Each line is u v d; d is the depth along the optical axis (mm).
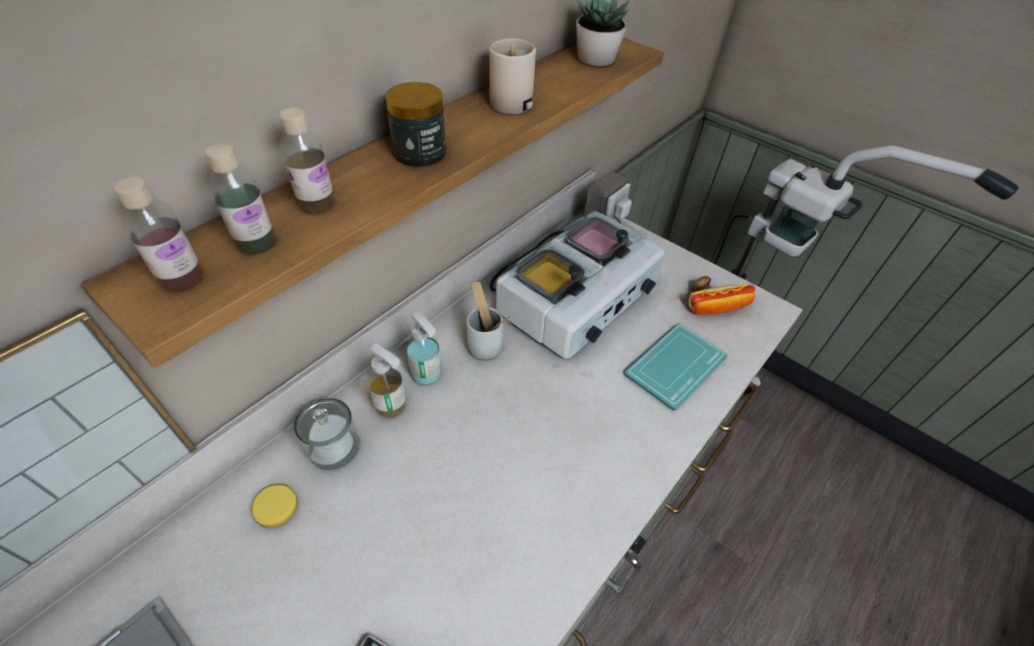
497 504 921
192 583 824
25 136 512
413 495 926
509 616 811
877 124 1497
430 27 800
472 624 802
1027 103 1278
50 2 477
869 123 1508
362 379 1076
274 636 783
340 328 994
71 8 490
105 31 517
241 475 938
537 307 1076
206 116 626
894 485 1909
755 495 1867
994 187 1096
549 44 1027
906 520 1828
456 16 825
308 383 981
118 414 730
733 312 1228
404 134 748
